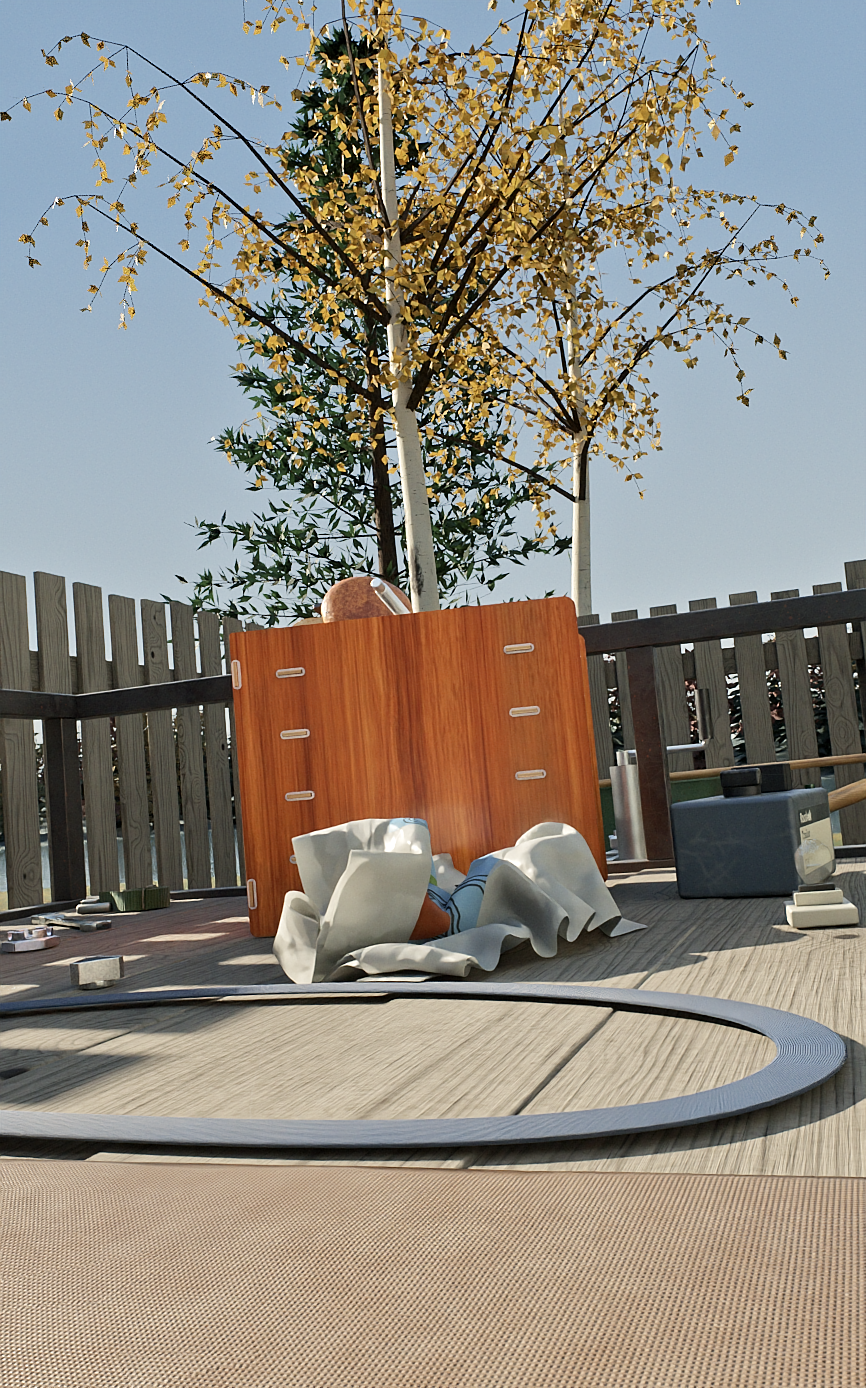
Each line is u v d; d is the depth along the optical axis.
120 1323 0.241
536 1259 0.253
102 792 2.552
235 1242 0.281
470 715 0.984
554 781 0.970
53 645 2.450
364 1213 0.293
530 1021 0.530
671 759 3.602
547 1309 0.228
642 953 0.706
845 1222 0.258
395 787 0.988
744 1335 0.209
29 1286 0.265
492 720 0.981
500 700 0.982
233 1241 0.281
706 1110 0.349
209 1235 0.287
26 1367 0.225
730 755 3.543
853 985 0.554
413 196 9.545
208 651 3.046
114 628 2.666
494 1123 0.355
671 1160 0.325
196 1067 0.510
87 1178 0.343
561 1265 0.249
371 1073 0.456
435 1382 0.204
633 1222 0.269
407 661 0.996
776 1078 0.378
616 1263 0.247
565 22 6.811
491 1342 0.216
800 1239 0.251
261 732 1.008
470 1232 0.272
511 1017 0.543
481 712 0.983
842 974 0.585
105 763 2.574
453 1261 0.256
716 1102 0.356
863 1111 0.355
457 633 0.991
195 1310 0.244
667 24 10.155
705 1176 0.297
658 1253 0.250
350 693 1.000
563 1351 0.210
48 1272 0.273
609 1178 0.302
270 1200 0.309
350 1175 0.323
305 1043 0.540
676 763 3.596
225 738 3.078
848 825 3.417
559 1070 0.439
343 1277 0.253
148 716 2.772
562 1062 0.449
